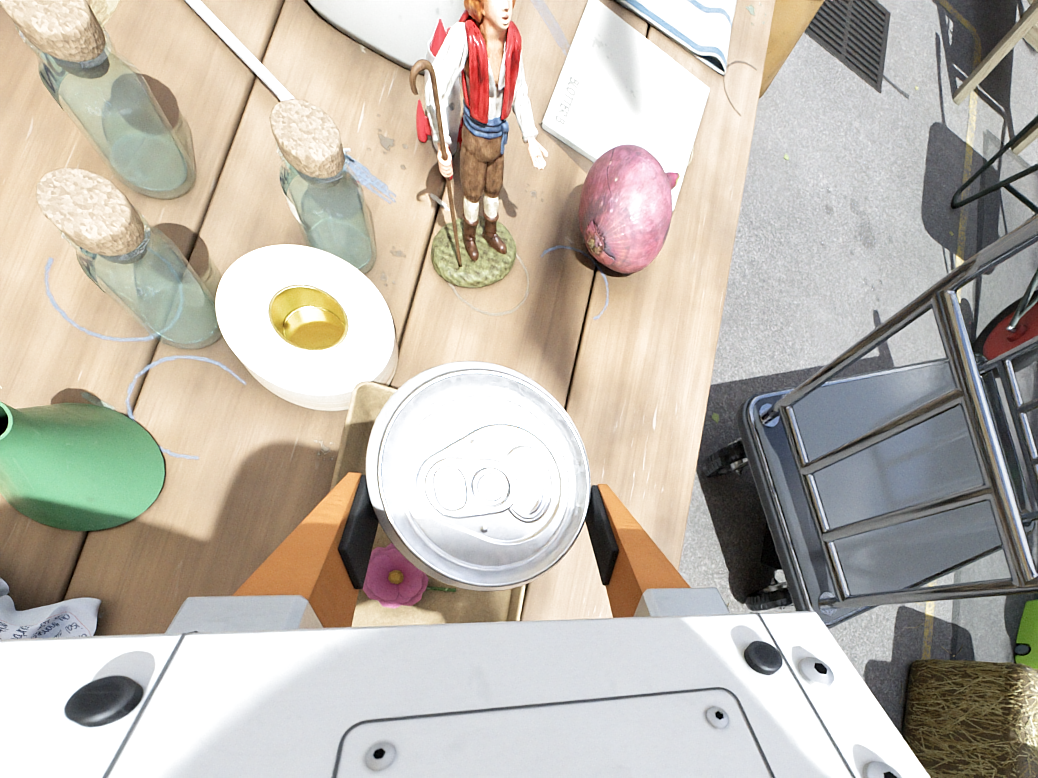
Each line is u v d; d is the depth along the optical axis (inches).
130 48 9.82
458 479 4.10
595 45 13.63
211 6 10.41
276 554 3.32
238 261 9.56
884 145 66.56
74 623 8.55
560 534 4.64
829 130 62.80
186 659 2.00
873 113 66.24
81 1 7.34
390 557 10.37
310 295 10.14
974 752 49.90
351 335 10.21
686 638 2.62
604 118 13.55
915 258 67.10
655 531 13.35
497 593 11.53
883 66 67.62
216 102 10.30
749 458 41.11
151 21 9.99
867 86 66.22
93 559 9.00
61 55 7.47
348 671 2.10
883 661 58.98
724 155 15.29
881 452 45.31
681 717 2.24
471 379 3.77
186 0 10.07
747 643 2.68
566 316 12.88
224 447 9.88
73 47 7.43
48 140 9.23
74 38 7.36
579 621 2.57
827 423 43.09
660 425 13.67
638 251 11.96
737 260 55.53
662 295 14.03
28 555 8.68
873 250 64.09
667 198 11.30
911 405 47.36
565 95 13.16
